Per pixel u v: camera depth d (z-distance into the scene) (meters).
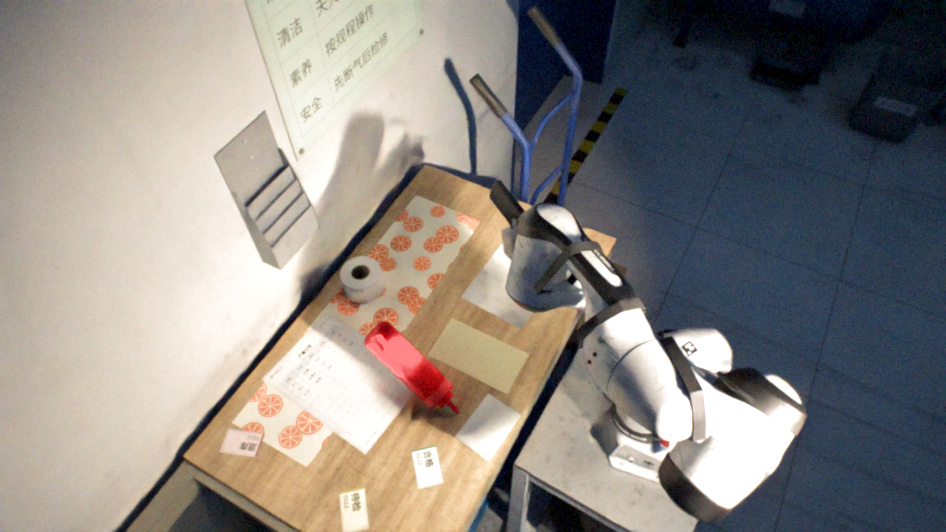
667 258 2.730
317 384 1.395
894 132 3.087
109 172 0.932
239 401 1.377
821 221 2.837
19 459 0.988
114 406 1.124
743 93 3.366
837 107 3.287
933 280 2.640
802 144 3.130
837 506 2.112
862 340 2.479
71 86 0.832
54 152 0.846
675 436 0.822
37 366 0.951
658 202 2.921
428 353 1.437
